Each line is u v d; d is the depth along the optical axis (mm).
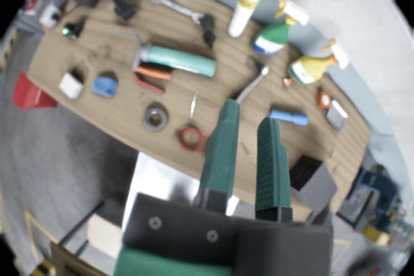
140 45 454
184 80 527
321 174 484
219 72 534
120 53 488
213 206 64
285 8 275
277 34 392
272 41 430
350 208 899
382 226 775
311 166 515
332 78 585
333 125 605
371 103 505
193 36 507
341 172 646
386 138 600
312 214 641
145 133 537
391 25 152
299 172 548
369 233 860
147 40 493
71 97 454
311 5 313
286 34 383
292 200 629
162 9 478
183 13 483
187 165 565
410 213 1100
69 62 462
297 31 466
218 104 548
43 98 1007
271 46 461
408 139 413
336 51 305
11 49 855
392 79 297
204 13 497
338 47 289
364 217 904
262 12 468
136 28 480
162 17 484
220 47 522
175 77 522
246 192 600
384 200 551
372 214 759
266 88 556
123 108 518
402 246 587
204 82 534
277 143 102
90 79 488
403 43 155
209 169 78
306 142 600
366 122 632
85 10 430
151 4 469
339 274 2211
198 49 516
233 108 105
